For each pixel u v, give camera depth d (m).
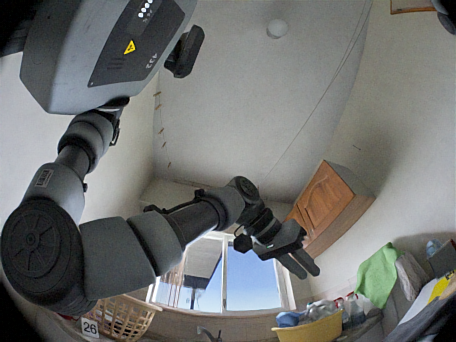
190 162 1.450
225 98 1.137
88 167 0.165
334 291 0.722
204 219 0.183
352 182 0.787
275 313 0.744
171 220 0.148
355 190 0.696
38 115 0.160
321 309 0.451
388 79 0.605
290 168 1.511
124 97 0.247
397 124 0.585
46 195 0.056
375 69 0.714
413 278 0.194
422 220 0.326
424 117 0.360
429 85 0.262
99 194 0.630
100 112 0.221
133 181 1.073
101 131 0.197
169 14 0.142
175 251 0.124
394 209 0.546
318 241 0.913
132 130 0.901
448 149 0.204
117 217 0.109
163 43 0.200
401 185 0.531
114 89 0.183
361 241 0.722
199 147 1.366
